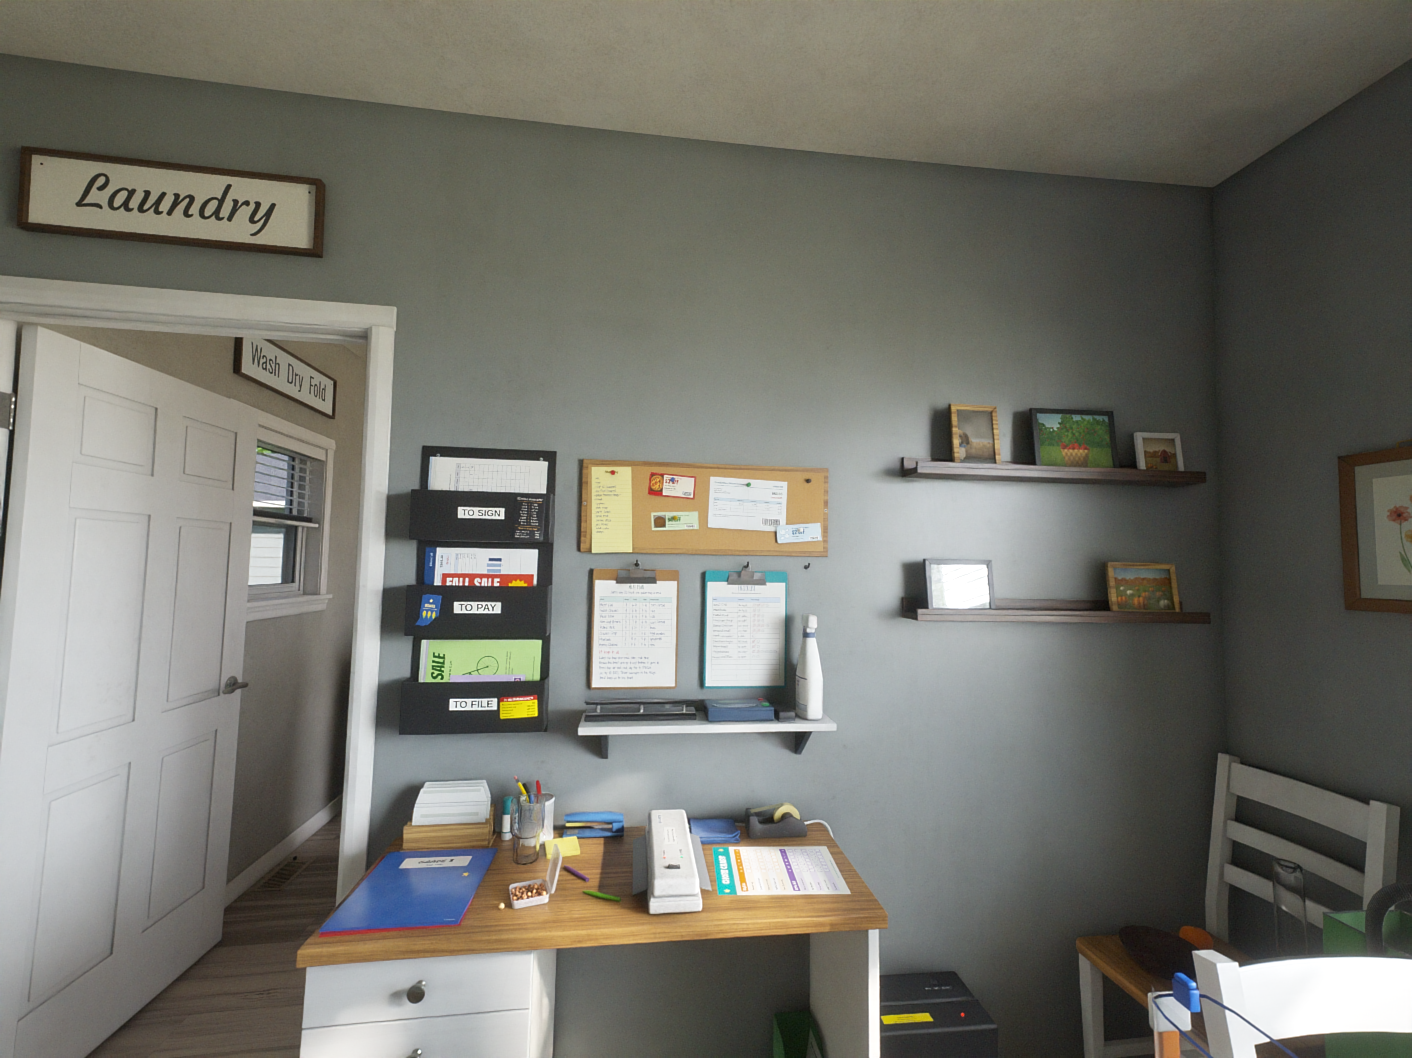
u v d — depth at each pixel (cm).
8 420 160.3
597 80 155.3
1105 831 179.5
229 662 235.5
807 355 176.1
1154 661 184.4
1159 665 184.5
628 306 170.4
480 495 155.4
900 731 173.5
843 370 177.2
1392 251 150.0
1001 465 171.0
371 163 163.8
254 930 244.7
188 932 220.5
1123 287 189.9
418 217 164.6
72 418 172.3
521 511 156.3
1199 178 191.3
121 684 189.7
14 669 159.0
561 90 158.8
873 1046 124.4
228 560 234.0
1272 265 176.8
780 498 171.4
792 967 166.1
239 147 160.0
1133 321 189.7
